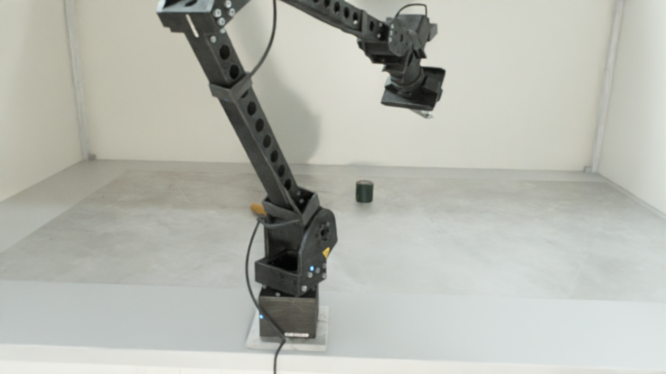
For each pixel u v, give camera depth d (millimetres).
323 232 824
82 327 858
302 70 1773
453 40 1726
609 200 1517
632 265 1107
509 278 1042
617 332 865
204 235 1230
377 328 867
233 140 1848
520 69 1741
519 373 785
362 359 790
